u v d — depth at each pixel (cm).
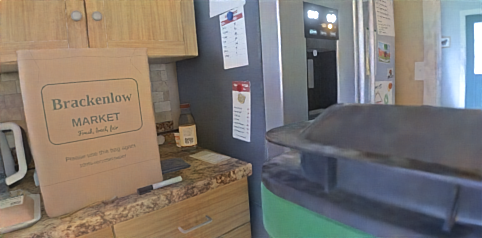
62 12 74.2
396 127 27.6
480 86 345.3
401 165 23.1
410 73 157.6
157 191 71.0
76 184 60.3
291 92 80.0
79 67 59.0
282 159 44.9
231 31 91.1
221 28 95.4
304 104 84.6
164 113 133.6
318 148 30.8
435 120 25.0
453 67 370.6
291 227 33.9
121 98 66.4
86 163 61.5
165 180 74.5
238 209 90.2
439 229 21.2
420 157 24.1
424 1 142.3
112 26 84.3
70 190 59.4
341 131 32.1
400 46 159.6
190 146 107.2
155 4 92.8
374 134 28.9
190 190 74.6
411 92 158.9
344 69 98.7
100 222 59.4
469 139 21.8
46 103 55.0
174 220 74.8
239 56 89.8
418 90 155.4
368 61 109.8
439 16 145.1
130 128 68.4
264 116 85.7
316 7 84.5
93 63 61.1
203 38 106.2
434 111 25.6
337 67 95.7
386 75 124.7
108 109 64.3
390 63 127.1
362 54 95.7
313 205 30.3
